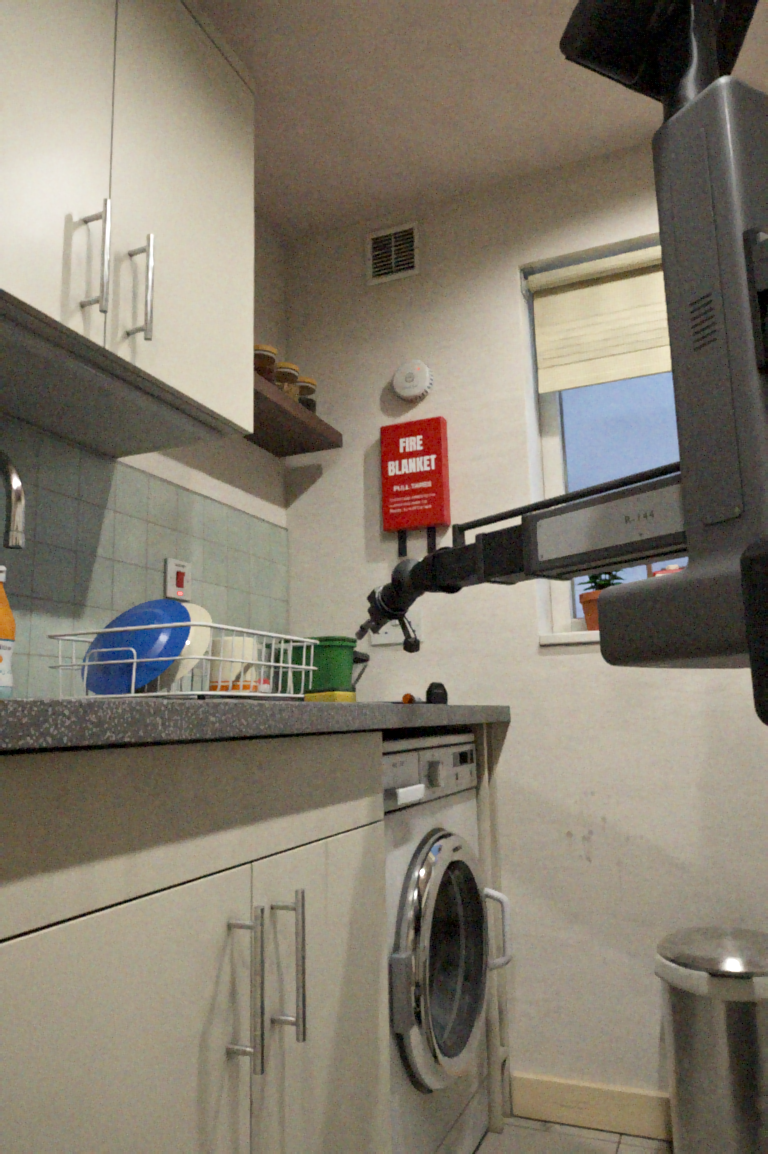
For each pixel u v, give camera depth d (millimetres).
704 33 878
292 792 1058
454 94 1878
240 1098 895
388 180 2173
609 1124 1746
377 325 2277
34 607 1421
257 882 964
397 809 1467
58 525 1490
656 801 1818
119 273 1213
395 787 1429
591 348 2101
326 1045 1081
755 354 759
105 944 730
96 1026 711
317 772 1125
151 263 1216
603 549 1106
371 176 2155
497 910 1895
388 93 1870
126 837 766
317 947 1082
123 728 718
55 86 1122
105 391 1318
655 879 1795
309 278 2389
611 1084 1769
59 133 1121
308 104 1897
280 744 1040
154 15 1354
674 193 855
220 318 1460
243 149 1591
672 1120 1546
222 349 1457
